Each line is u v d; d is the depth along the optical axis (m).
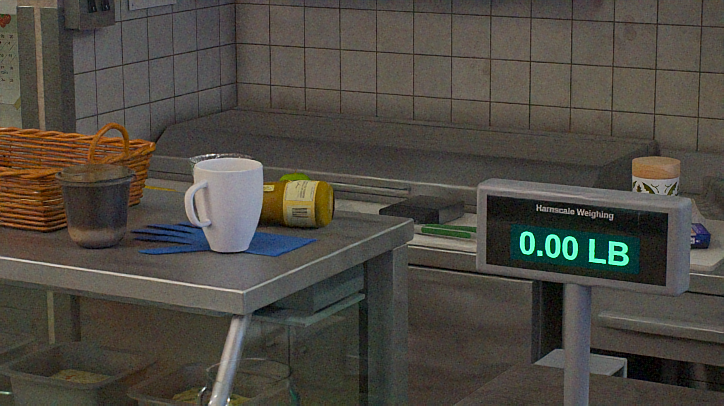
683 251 1.815
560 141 4.115
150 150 2.333
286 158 4.136
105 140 2.403
